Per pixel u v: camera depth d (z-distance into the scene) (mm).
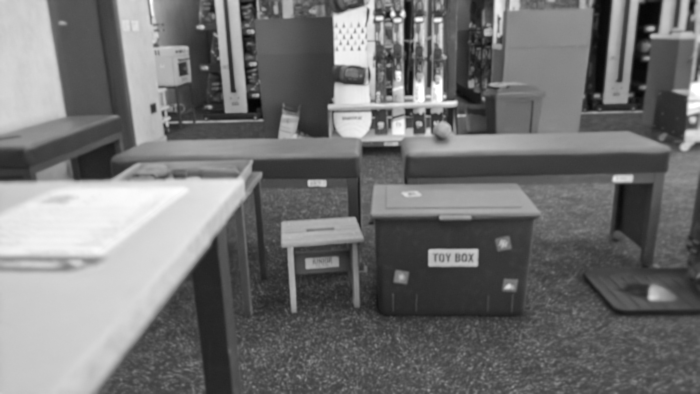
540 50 4696
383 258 1888
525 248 1840
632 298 2004
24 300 475
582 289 2105
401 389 1556
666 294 2023
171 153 2283
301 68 4843
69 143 2909
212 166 2087
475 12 7430
